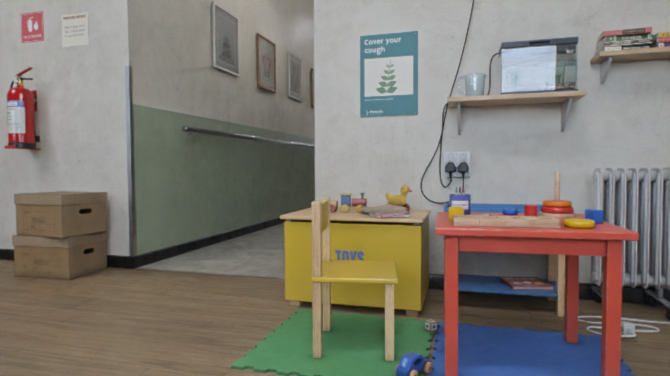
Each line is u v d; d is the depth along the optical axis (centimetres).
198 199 345.9
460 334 162.6
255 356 144.6
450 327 126.6
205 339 161.9
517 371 132.9
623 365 136.5
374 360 141.1
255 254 321.4
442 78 222.3
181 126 324.7
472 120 219.1
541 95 189.9
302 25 562.8
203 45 351.4
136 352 150.8
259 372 135.5
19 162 301.3
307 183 583.5
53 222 249.1
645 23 197.2
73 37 284.4
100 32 278.7
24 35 295.5
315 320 142.6
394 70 228.2
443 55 221.7
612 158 202.9
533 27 209.9
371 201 234.8
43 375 134.4
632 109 199.9
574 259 152.6
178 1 320.7
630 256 189.0
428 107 224.8
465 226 125.9
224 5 381.5
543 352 146.4
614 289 116.6
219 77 374.4
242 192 413.9
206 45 355.4
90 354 149.4
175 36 317.6
